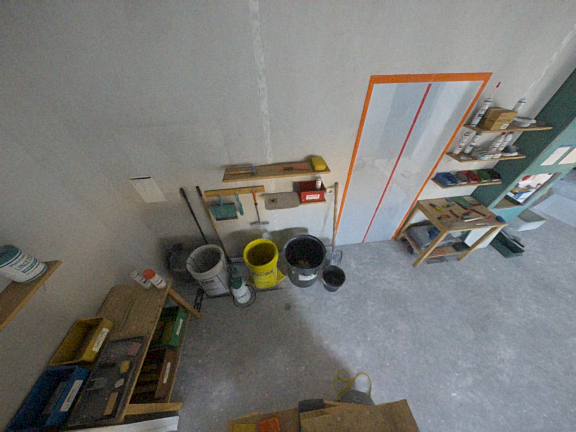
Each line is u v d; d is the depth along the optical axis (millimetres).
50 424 875
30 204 1042
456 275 2374
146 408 1162
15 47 973
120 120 1287
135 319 1316
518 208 2250
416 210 2346
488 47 1263
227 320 2040
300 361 1760
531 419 1434
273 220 2209
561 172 1901
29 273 910
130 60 1080
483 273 2384
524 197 2554
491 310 2050
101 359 1129
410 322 1986
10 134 982
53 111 1196
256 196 1923
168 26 1006
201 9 979
